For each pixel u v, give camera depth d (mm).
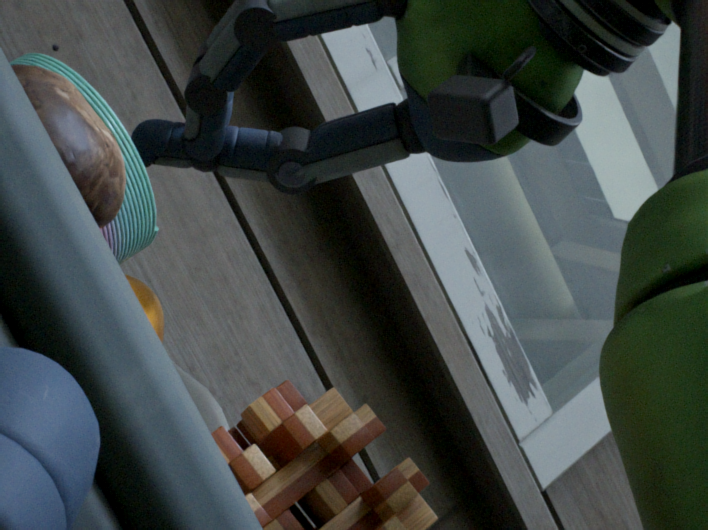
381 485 504
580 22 633
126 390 413
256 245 1202
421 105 660
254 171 690
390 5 641
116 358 412
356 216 1223
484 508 1306
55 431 154
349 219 1232
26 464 149
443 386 1259
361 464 1245
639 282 472
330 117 1195
